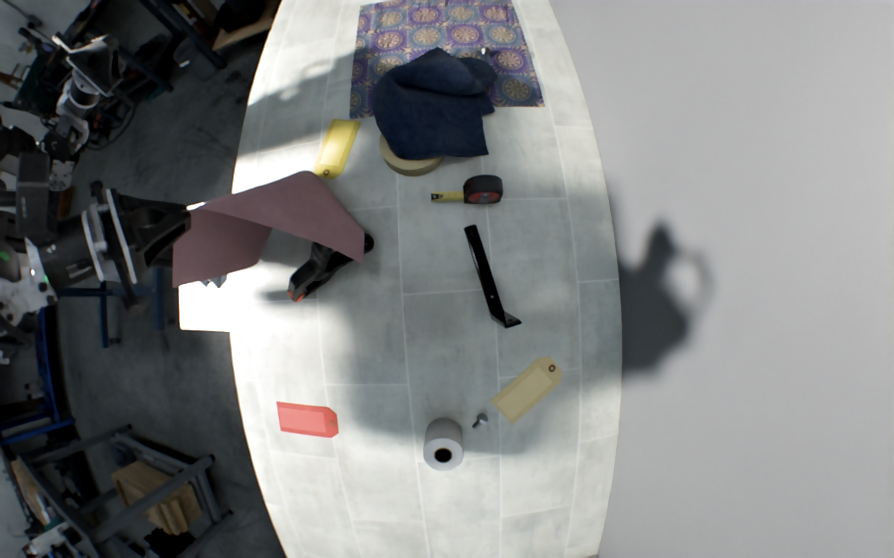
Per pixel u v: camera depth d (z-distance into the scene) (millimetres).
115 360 1114
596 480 375
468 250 400
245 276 397
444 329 393
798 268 116
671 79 217
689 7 149
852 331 67
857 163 54
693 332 241
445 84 355
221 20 947
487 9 434
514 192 406
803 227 108
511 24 431
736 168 167
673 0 164
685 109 212
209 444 1092
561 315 394
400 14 433
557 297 396
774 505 93
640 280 343
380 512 371
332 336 392
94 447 1047
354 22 433
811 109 78
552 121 415
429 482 376
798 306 116
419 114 360
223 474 1080
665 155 262
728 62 138
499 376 389
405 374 389
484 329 393
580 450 379
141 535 991
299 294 354
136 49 1056
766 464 118
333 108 417
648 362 322
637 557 250
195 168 1196
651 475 278
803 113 86
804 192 103
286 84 422
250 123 417
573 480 375
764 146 131
